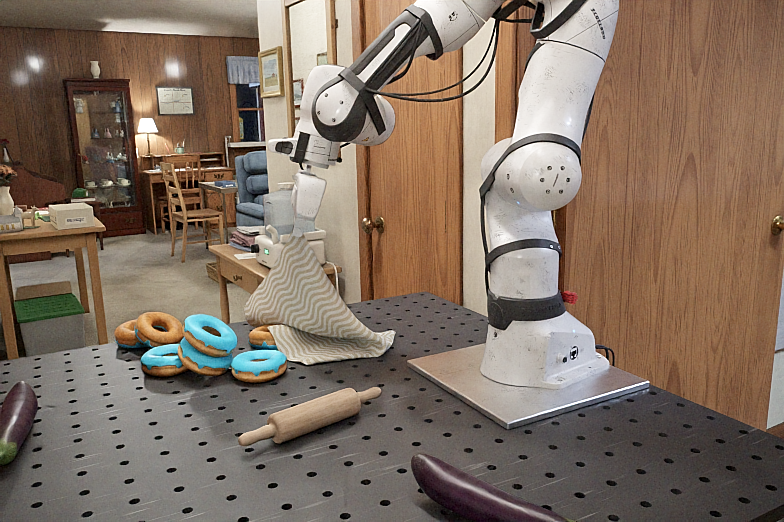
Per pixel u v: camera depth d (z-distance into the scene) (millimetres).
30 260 6435
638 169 1677
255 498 757
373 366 1159
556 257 1023
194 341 1092
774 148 1940
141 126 7959
